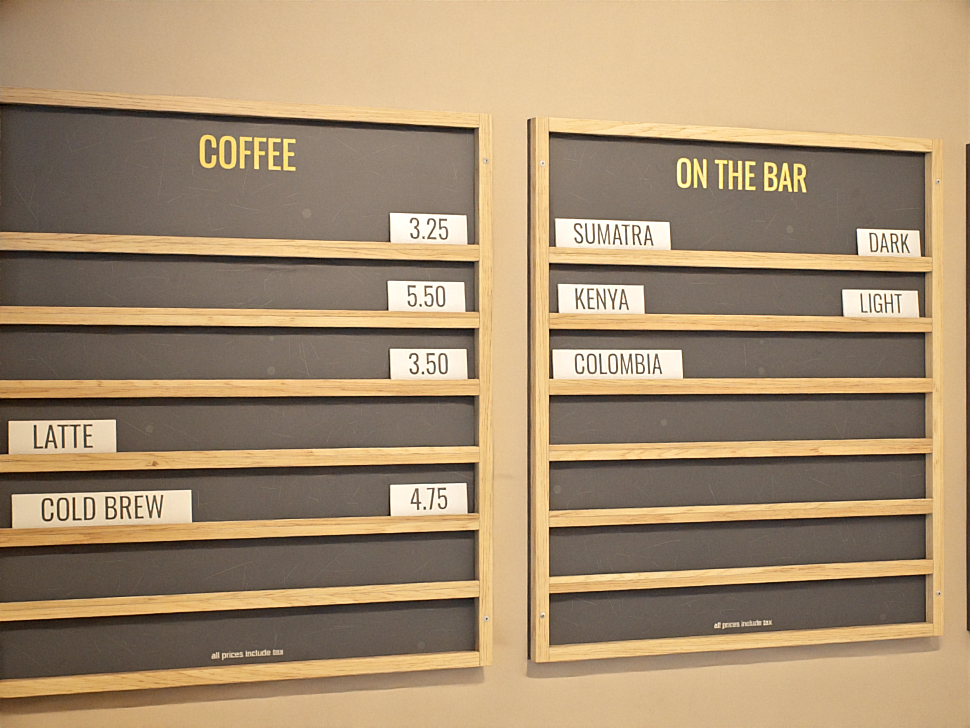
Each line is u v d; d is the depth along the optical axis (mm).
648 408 2404
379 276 2265
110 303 2139
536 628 2322
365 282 2258
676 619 2418
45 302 2111
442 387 2276
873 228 2538
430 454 2269
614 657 2396
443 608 2294
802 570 2470
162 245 2145
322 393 2217
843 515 2495
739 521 2455
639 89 2416
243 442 2198
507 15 2345
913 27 2579
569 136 2364
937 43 2595
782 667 2492
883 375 2543
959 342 2605
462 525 2285
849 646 2533
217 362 2187
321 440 2235
